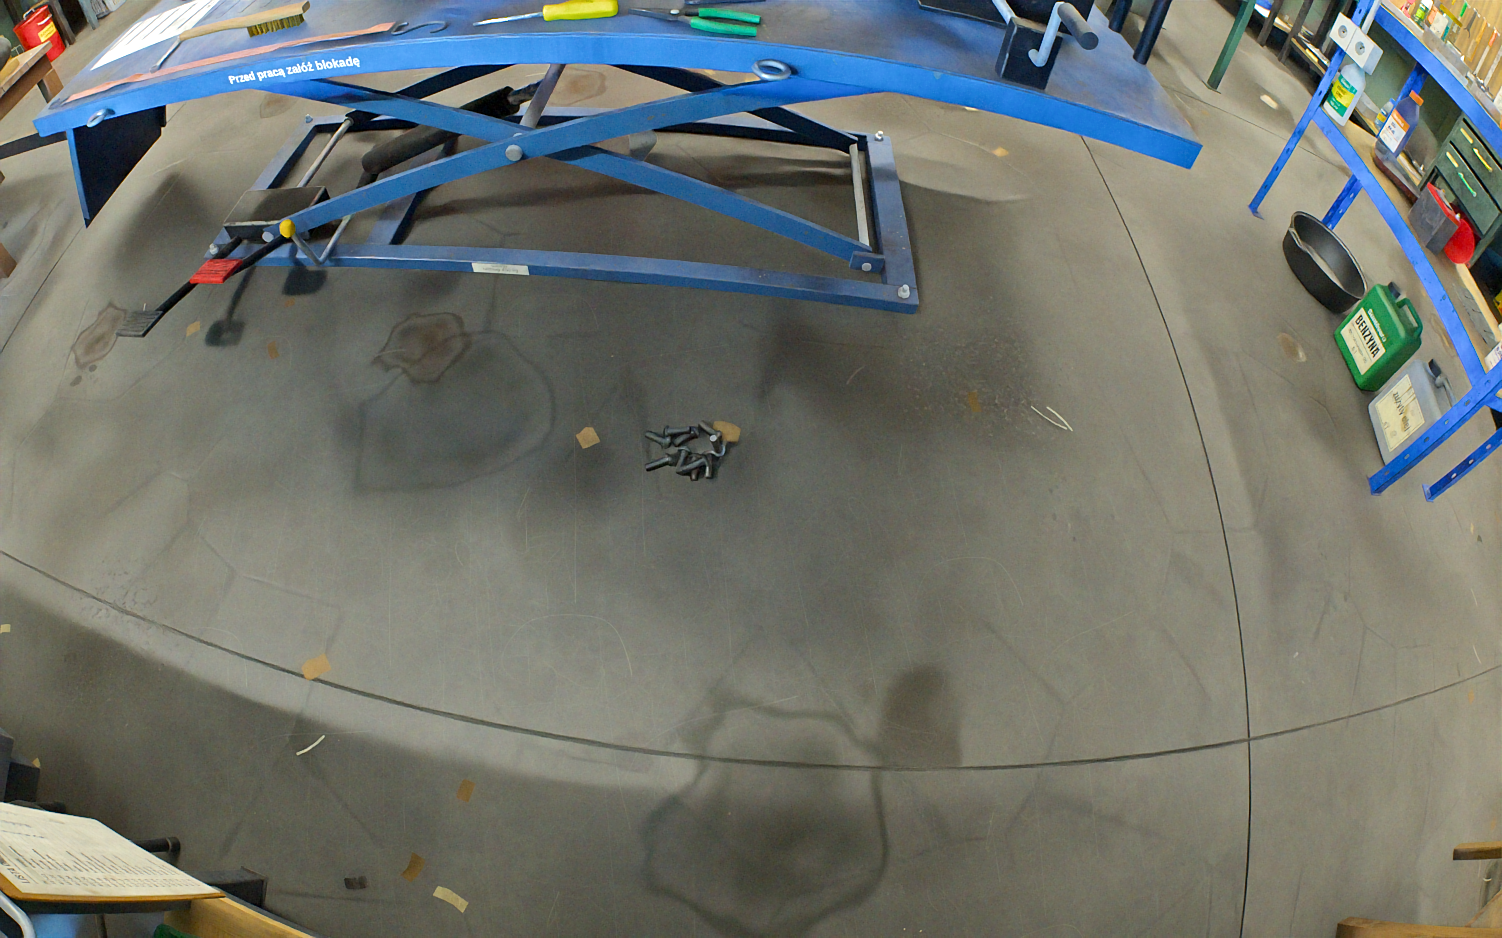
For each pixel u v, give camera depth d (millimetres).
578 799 774
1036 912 648
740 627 895
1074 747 770
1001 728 798
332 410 1089
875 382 1102
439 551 957
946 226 1311
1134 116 707
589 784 785
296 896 676
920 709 822
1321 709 720
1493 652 641
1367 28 756
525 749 809
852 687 845
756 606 910
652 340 1152
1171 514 953
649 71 1291
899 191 1323
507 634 892
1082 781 742
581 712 836
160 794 729
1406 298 909
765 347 1142
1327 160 1728
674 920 687
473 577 936
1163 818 688
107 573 917
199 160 1554
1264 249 1346
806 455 1033
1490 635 668
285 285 1254
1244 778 692
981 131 1516
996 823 727
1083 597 890
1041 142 1510
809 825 748
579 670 867
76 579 906
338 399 1101
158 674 832
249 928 512
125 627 868
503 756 803
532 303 1202
